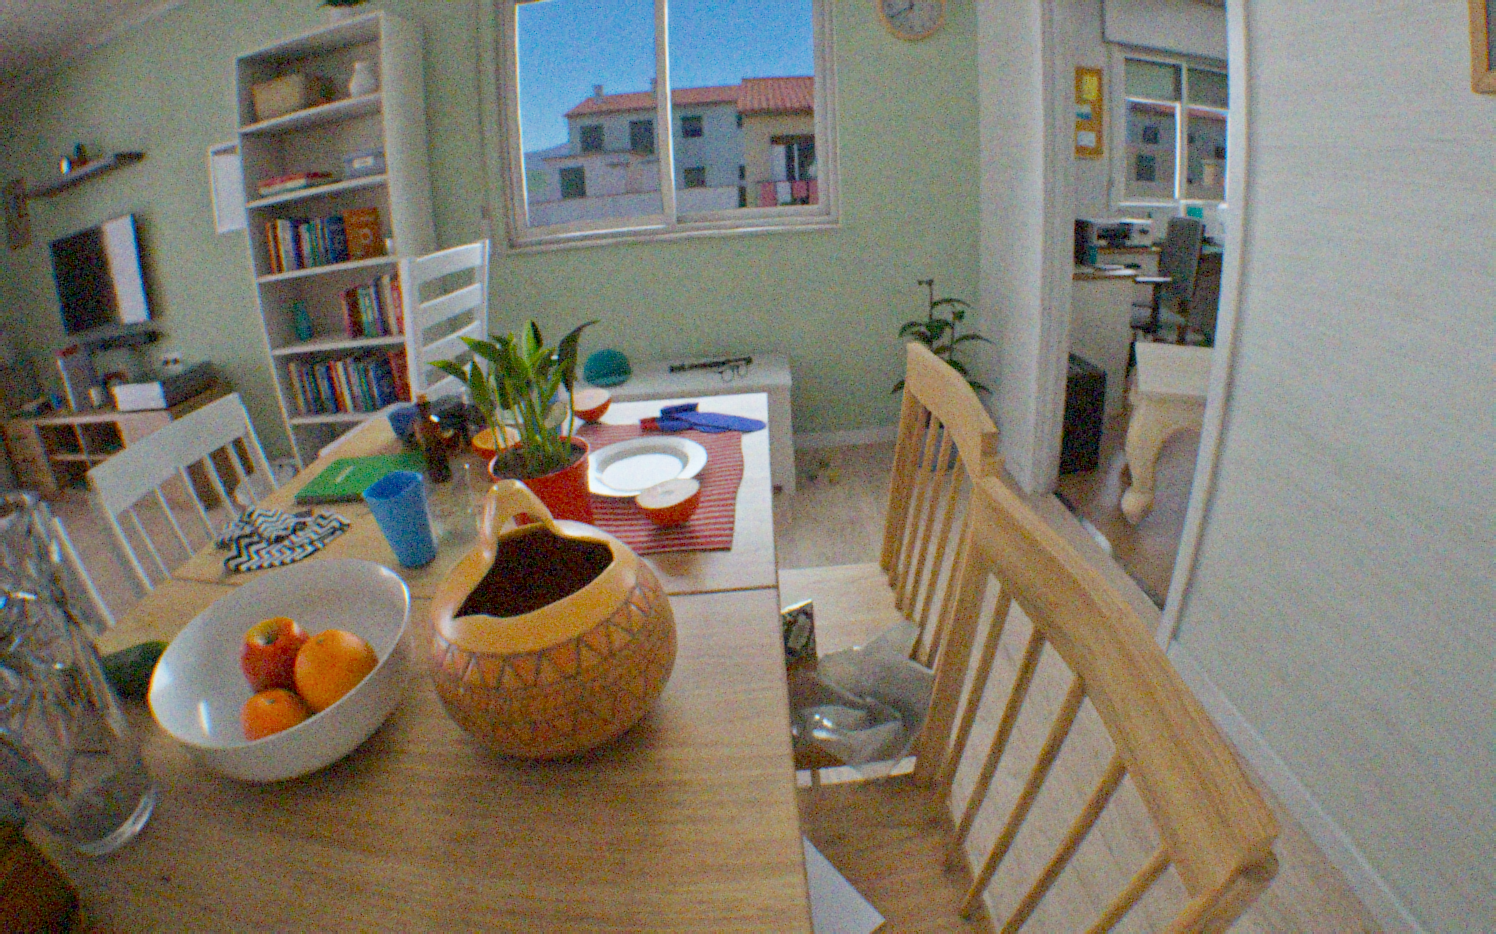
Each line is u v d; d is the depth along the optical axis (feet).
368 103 5.767
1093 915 2.409
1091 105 11.914
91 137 5.113
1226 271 3.591
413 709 1.251
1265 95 3.048
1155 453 5.875
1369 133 2.363
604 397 3.339
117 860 0.474
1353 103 2.424
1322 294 2.841
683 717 1.362
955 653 1.867
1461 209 1.912
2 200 4.559
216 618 1.114
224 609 1.149
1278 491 3.245
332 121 6.190
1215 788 0.700
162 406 5.407
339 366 6.461
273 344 6.102
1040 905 2.526
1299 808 2.669
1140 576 5.476
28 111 4.421
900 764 3.632
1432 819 1.765
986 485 1.697
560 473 1.943
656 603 1.337
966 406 2.314
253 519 1.941
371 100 5.661
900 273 8.328
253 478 6.604
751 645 1.640
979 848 2.949
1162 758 0.864
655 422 3.266
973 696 1.741
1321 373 2.887
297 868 0.709
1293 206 2.983
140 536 1.703
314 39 5.323
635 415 3.439
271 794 0.856
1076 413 7.433
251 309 6.704
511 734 1.019
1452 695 1.859
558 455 2.096
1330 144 2.634
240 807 0.784
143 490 1.783
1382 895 1.865
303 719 1.002
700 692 1.452
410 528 1.833
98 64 4.810
